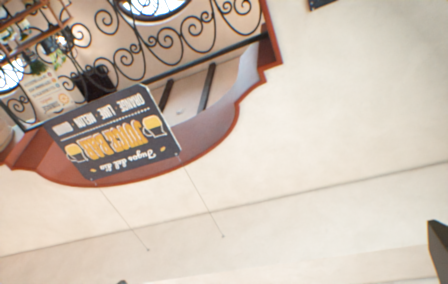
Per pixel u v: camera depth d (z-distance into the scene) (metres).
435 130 3.070
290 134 3.310
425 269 3.089
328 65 2.823
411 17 2.508
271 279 3.534
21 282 4.949
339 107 3.054
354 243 3.146
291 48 2.775
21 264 5.237
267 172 3.662
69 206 4.514
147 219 4.464
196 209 4.205
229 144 3.490
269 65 2.863
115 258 4.411
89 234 4.867
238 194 3.936
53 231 4.943
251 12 5.325
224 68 5.766
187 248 3.988
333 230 3.323
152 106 2.865
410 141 3.177
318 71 2.867
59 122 3.116
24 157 4.225
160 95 6.172
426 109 2.953
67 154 3.365
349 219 3.324
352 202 3.429
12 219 4.890
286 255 3.371
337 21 2.595
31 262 5.157
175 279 3.796
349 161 3.420
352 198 3.458
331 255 3.169
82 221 4.689
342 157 3.400
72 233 4.909
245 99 3.132
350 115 3.090
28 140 4.422
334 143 3.307
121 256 4.386
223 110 3.757
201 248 3.896
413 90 2.860
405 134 3.137
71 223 4.755
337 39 2.680
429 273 3.118
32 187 4.367
